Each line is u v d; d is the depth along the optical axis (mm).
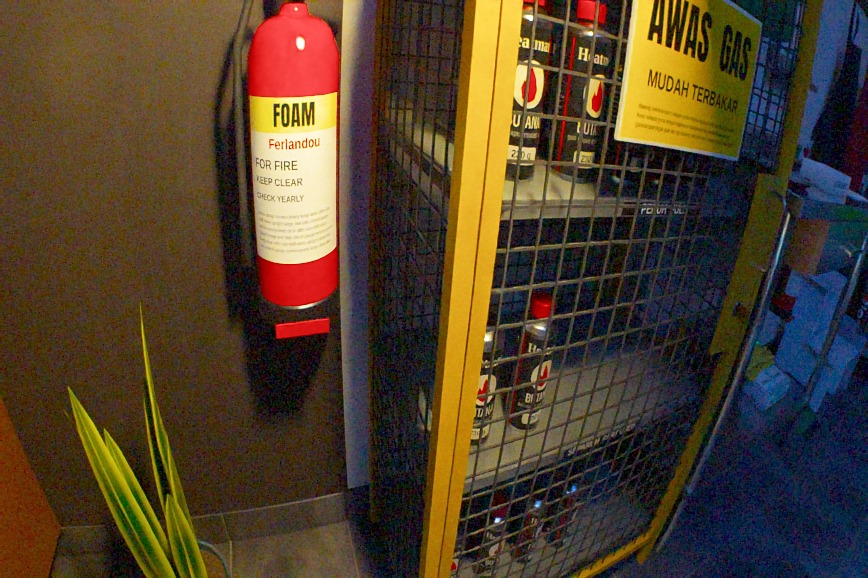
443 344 475
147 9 530
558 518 933
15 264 562
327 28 554
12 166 507
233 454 909
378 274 769
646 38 412
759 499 1219
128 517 529
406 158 583
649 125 459
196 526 940
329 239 656
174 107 609
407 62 530
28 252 568
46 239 579
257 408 888
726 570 1017
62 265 608
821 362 1246
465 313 459
